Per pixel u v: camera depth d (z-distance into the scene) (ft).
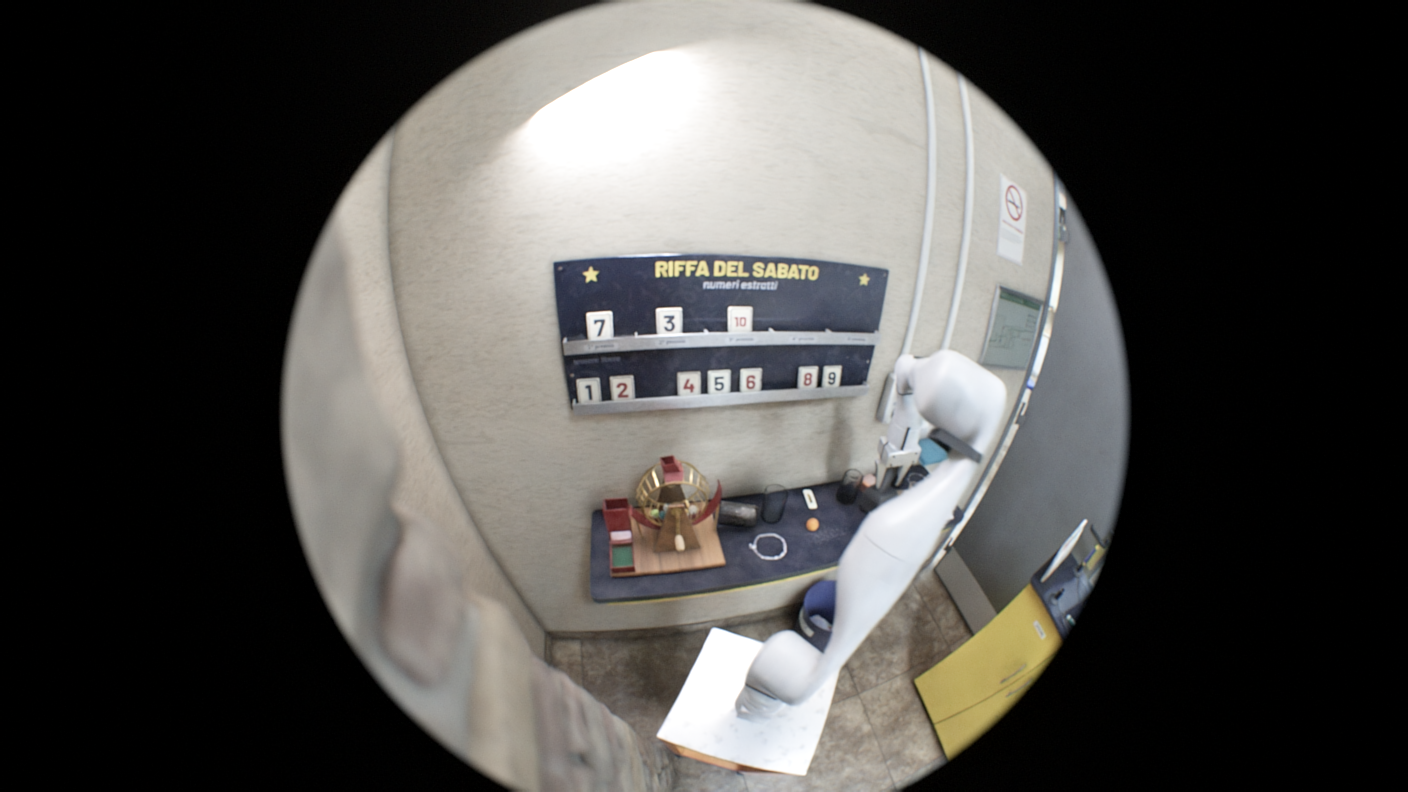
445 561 0.329
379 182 1.197
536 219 1.871
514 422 2.597
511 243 1.911
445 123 1.246
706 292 2.335
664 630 4.857
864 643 4.678
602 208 1.936
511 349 2.293
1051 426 3.233
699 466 3.181
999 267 2.620
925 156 1.958
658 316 2.331
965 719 2.294
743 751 1.486
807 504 3.369
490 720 0.261
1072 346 2.701
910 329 2.784
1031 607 2.056
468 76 1.060
